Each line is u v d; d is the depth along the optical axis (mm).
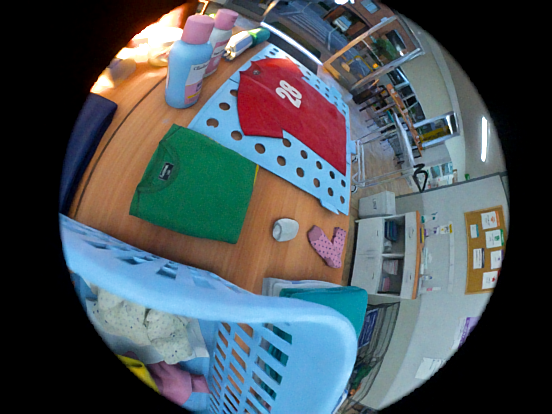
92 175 155
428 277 1181
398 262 1560
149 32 188
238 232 278
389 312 1370
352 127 2555
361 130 2804
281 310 55
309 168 470
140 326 125
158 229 236
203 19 113
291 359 113
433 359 609
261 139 387
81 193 136
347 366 77
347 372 75
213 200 261
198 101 310
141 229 216
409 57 1615
